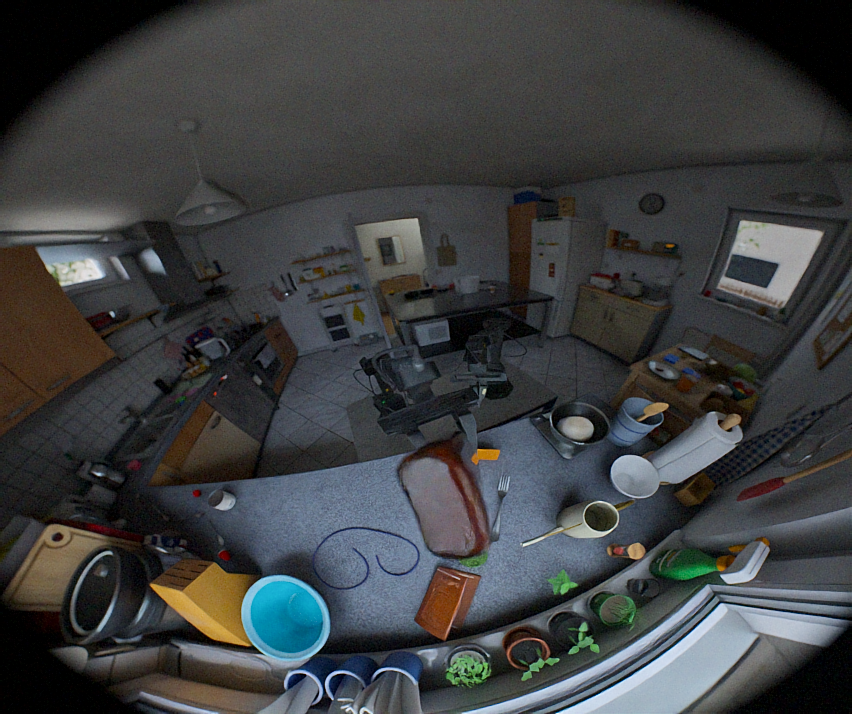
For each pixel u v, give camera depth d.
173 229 1.055
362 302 2.828
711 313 1.115
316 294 2.456
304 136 0.580
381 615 0.207
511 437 0.619
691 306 1.276
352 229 1.523
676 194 0.853
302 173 1.054
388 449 0.817
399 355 2.720
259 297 2.290
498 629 0.160
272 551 0.322
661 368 0.908
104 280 0.596
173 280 1.080
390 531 0.397
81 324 0.379
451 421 0.920
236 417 1.315
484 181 1.903
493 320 0.822
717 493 0.269
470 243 2.632
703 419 0.283
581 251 1.865
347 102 0.382
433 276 2.839
